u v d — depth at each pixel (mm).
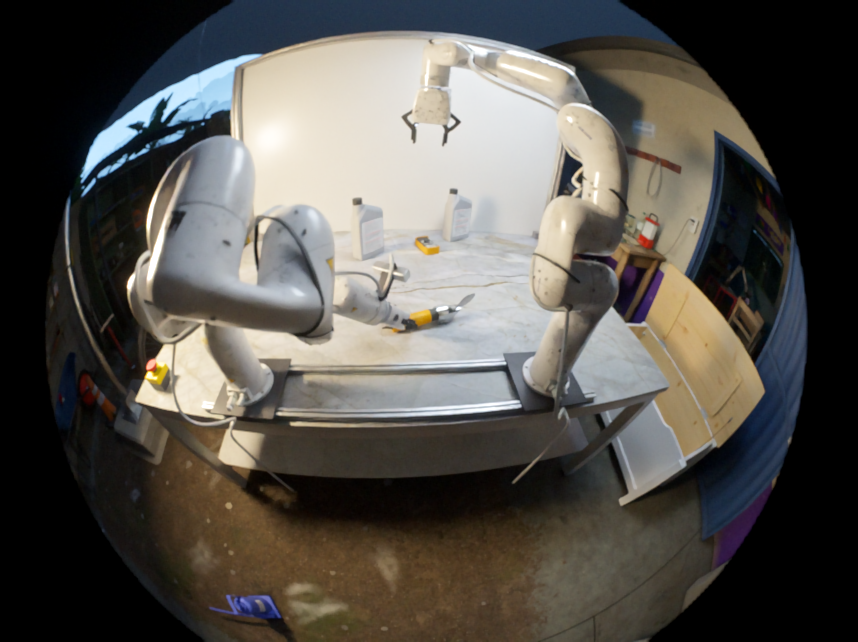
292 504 976
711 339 807
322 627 524
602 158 304
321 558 805
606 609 489
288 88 788
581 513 971
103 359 672
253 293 180
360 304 483
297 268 232
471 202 1206
